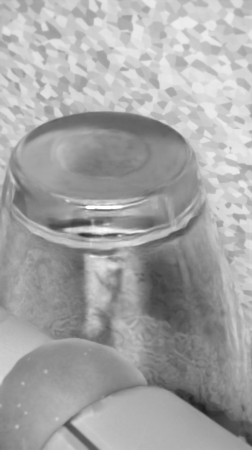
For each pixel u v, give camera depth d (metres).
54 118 0.247
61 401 0.093
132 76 0.220
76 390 0.093
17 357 0.098
